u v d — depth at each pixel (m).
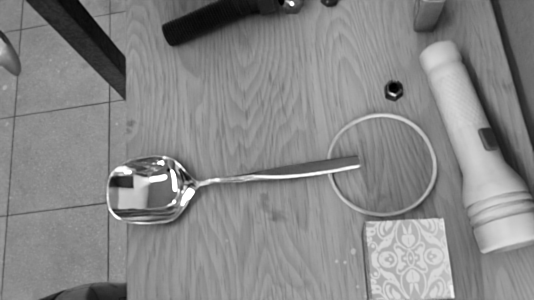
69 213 1.310
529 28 0.384
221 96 0.425
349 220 0.376
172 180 0.407
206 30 0.438
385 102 0.400
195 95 0.430
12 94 1.453
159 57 0.447
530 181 0.364
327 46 0.424
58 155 1.368
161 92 0.436
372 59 0.413
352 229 0.374
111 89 1.405
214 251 0.386
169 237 0.395
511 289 0.344
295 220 0.383
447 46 0.375
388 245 0.316
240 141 0.410
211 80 0.432
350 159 0.382
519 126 0.377
